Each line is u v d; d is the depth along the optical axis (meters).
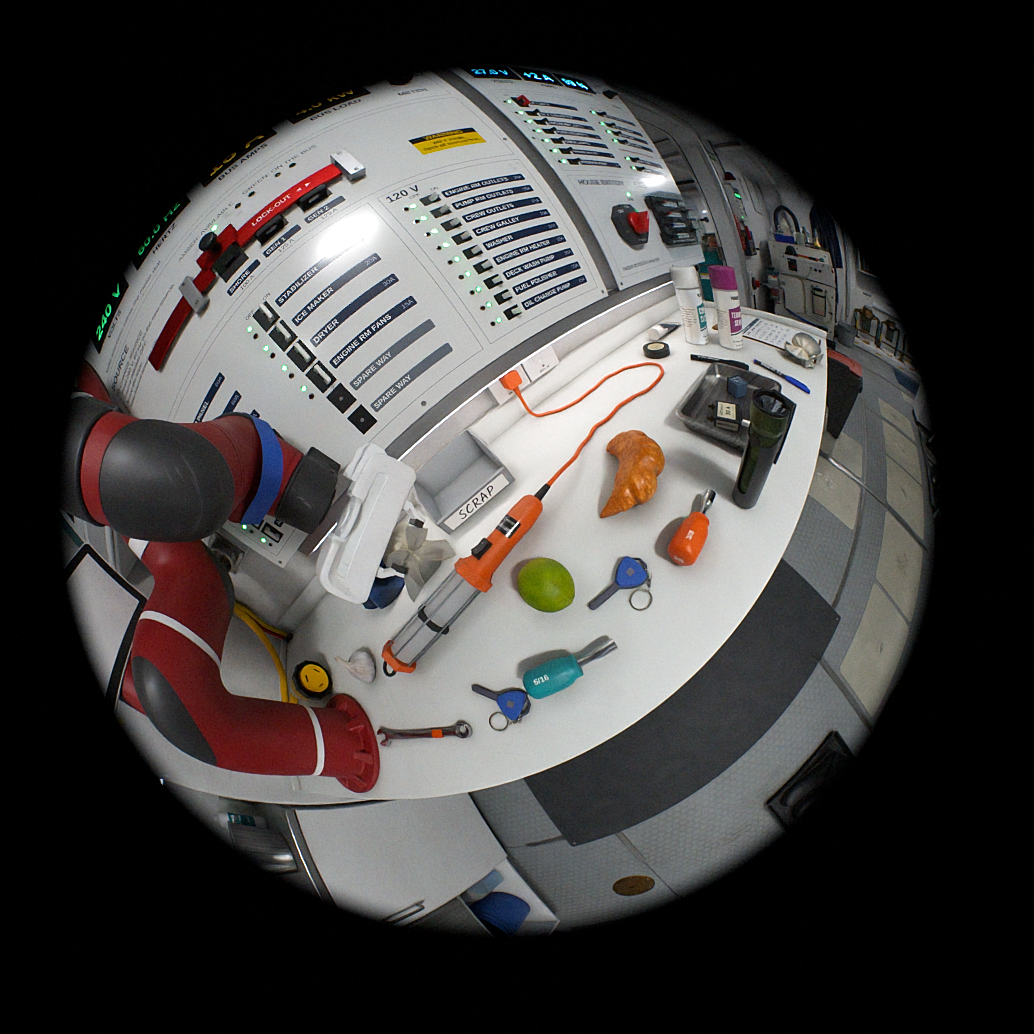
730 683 0.467
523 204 0.179
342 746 0.195
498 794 0.563
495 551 0.309
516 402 0.512
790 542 0.567
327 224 0.112
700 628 0.165
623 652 0.195
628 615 0.216
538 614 0.268
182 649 0.069
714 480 0.235
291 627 0.545
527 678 0.198
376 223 0.142
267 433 0.174
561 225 0.216
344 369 0.246
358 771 0.183
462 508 0.408
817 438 0.141
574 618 0.244
